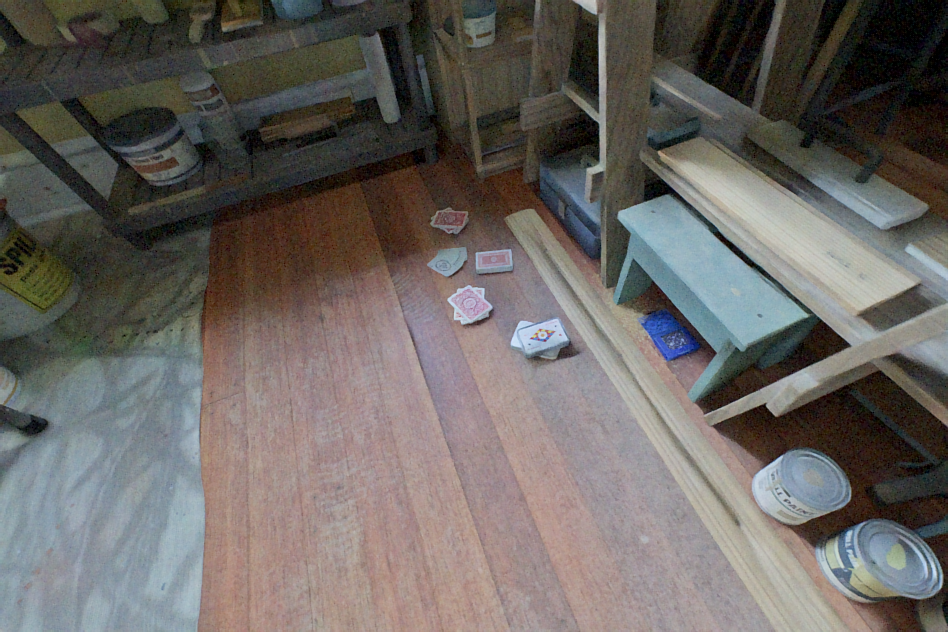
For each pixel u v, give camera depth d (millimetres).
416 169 1306
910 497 635
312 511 716
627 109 717
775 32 737
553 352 854
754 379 792
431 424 794
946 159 1122
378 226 1155
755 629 575
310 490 737
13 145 1176
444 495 714
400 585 640
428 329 928
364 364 887
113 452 810
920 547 535
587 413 781
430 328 929
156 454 799
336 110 1272
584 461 728
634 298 932
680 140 765
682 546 639
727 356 657
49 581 684
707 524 651
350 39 1280
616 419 769
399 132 1235
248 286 1058
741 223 631
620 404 785
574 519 674
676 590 607
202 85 1122
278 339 947
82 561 695
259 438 805
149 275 1111
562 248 1039
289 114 1282
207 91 1136
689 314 691
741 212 623
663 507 674
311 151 1211
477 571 642
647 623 587
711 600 597
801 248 570
